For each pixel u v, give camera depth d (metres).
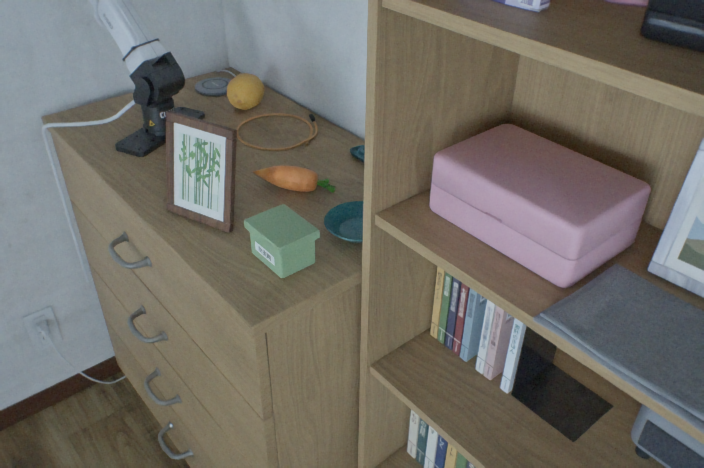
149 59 1.175
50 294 1.579
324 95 1.335
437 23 0.637
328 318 0.945
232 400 1.044
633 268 0.756
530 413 0.935
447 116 0.851
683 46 0.543
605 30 0.582
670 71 0.502
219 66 1.595
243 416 1.029
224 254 0.961
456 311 0.989
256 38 1.461
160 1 1.426
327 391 1.032
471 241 0.797
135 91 1.203
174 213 1.049
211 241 0.987
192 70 1.553
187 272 0.955
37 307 1.572
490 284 0.729
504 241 0.762
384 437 1.155
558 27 0.588
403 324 1.020
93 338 1.722
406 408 1.159
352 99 1.265
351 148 1.216
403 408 1.152
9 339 1.563
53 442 1.630
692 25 0.530
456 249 0.783
